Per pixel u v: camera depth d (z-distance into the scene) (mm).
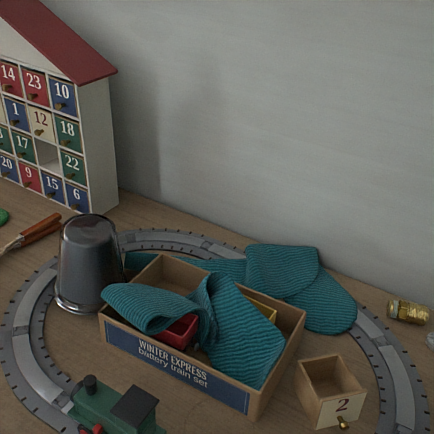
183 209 773
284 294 589
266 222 695
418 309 565
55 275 611
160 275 611
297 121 594
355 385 462
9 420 459
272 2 542
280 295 586
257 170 660
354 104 547
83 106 629
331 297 591
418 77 500
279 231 690
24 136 722
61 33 637
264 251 638
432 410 486
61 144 661
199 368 466
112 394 424
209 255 659
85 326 555
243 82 608
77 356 521
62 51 615
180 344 493
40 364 505
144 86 696
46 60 623
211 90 639
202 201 742
